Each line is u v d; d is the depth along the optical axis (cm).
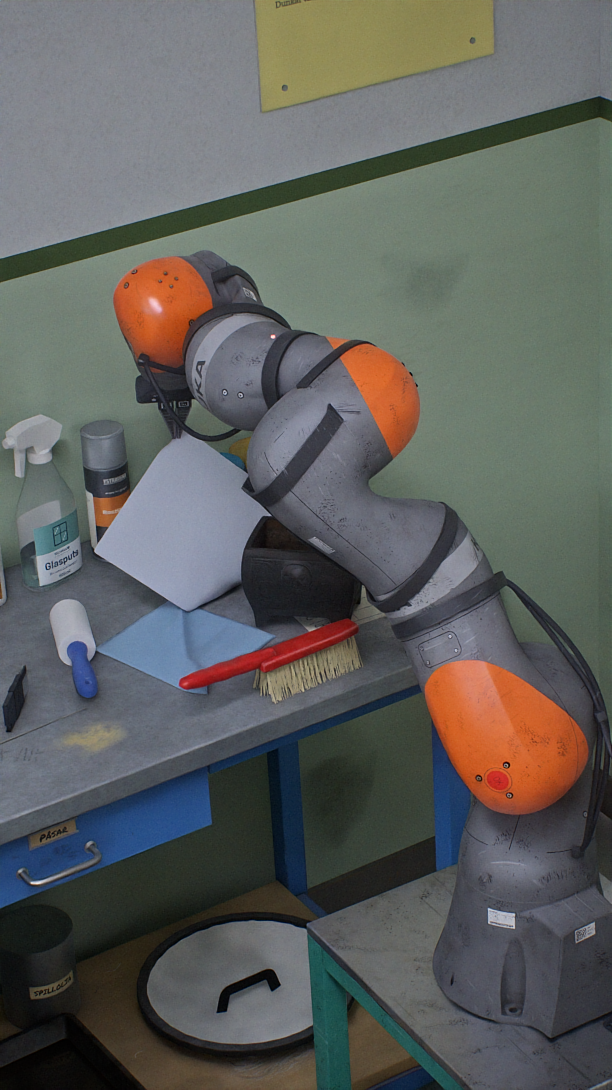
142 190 365.2
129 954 408.5
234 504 357.6
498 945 305.7
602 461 433.8
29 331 363.9
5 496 372.5
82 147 357.2
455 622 289.4
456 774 362.9
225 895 426.5
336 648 344.6
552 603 441.7
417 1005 311.6
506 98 394.2
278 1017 391.6
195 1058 384.8
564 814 304.1
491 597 291.2
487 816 306.3
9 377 365.1
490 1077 299.1
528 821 304.1
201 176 369.6
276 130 373.6
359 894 441.9
